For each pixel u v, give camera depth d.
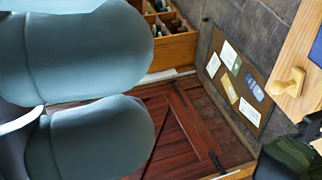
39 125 0.059
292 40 0.688
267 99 1.998
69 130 0.058
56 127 0.058
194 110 2.541
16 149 0.056
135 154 0.059
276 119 1.968
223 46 2.338
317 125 0.547
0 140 0.054
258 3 1.899
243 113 2.279
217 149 2.289
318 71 0.639
